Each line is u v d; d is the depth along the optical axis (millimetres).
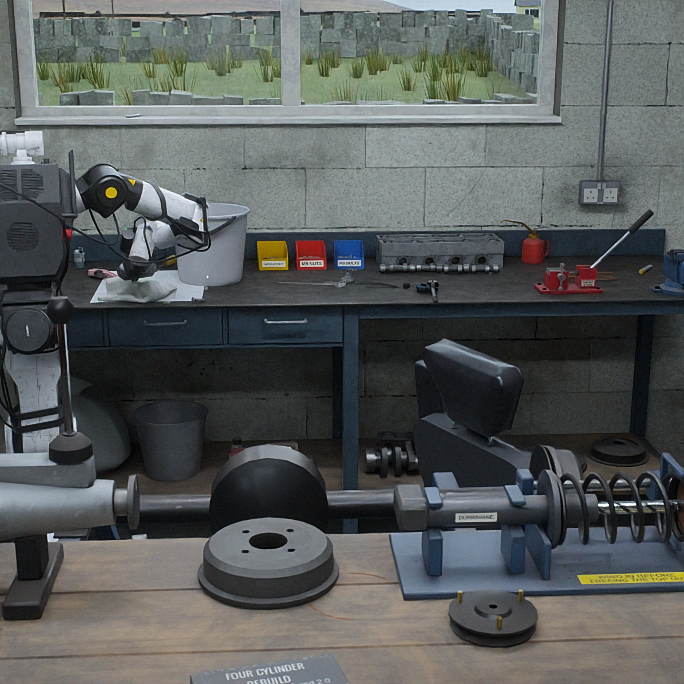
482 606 1796
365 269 4155
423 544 1990
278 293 3794
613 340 4546
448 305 3715
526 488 2040
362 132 4259
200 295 3761
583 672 1679
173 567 1995
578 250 4386
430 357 3149
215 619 1824
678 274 3772
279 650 1739
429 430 3273
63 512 1843
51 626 1802
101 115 4281
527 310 3737
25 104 4253
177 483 4041
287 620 1822
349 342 3727
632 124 4317
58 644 1751
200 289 3843
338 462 4233
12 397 4452
